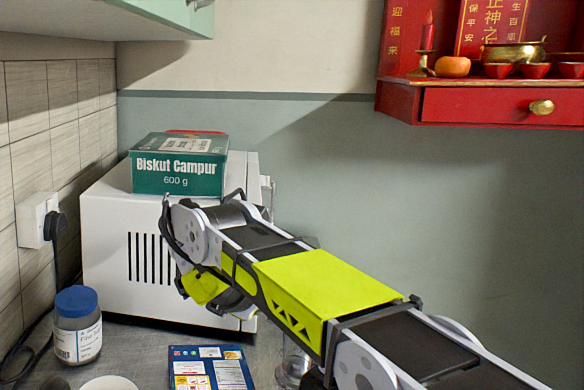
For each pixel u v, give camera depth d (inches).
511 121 32.59
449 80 32.77
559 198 41.43
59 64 34.89
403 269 46.23
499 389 7.59
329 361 9.20
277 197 48.09
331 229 47.30
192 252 16.09
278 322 11.09
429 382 9.48
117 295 32.02
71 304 27.37
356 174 45.50
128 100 50.20
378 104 43.20
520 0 37.28
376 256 46.66
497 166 42.12
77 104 38.93
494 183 42.48
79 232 40.67
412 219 45.00
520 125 32.91
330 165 45.98
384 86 41.94
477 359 8.38
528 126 32.80
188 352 26.78
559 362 44.33
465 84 32.53
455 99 33.19
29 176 30.74
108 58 47.15
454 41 39.12
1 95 26.83
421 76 37.07
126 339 30.09
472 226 43.73
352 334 8.98
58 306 27.20
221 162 29.19
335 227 47.14
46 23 20.55
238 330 30.17
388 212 45.45
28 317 31.38
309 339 9.92
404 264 46.10
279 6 44.14
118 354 28.58
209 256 15.11
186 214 16.38
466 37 38.73
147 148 30.81
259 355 28.44
